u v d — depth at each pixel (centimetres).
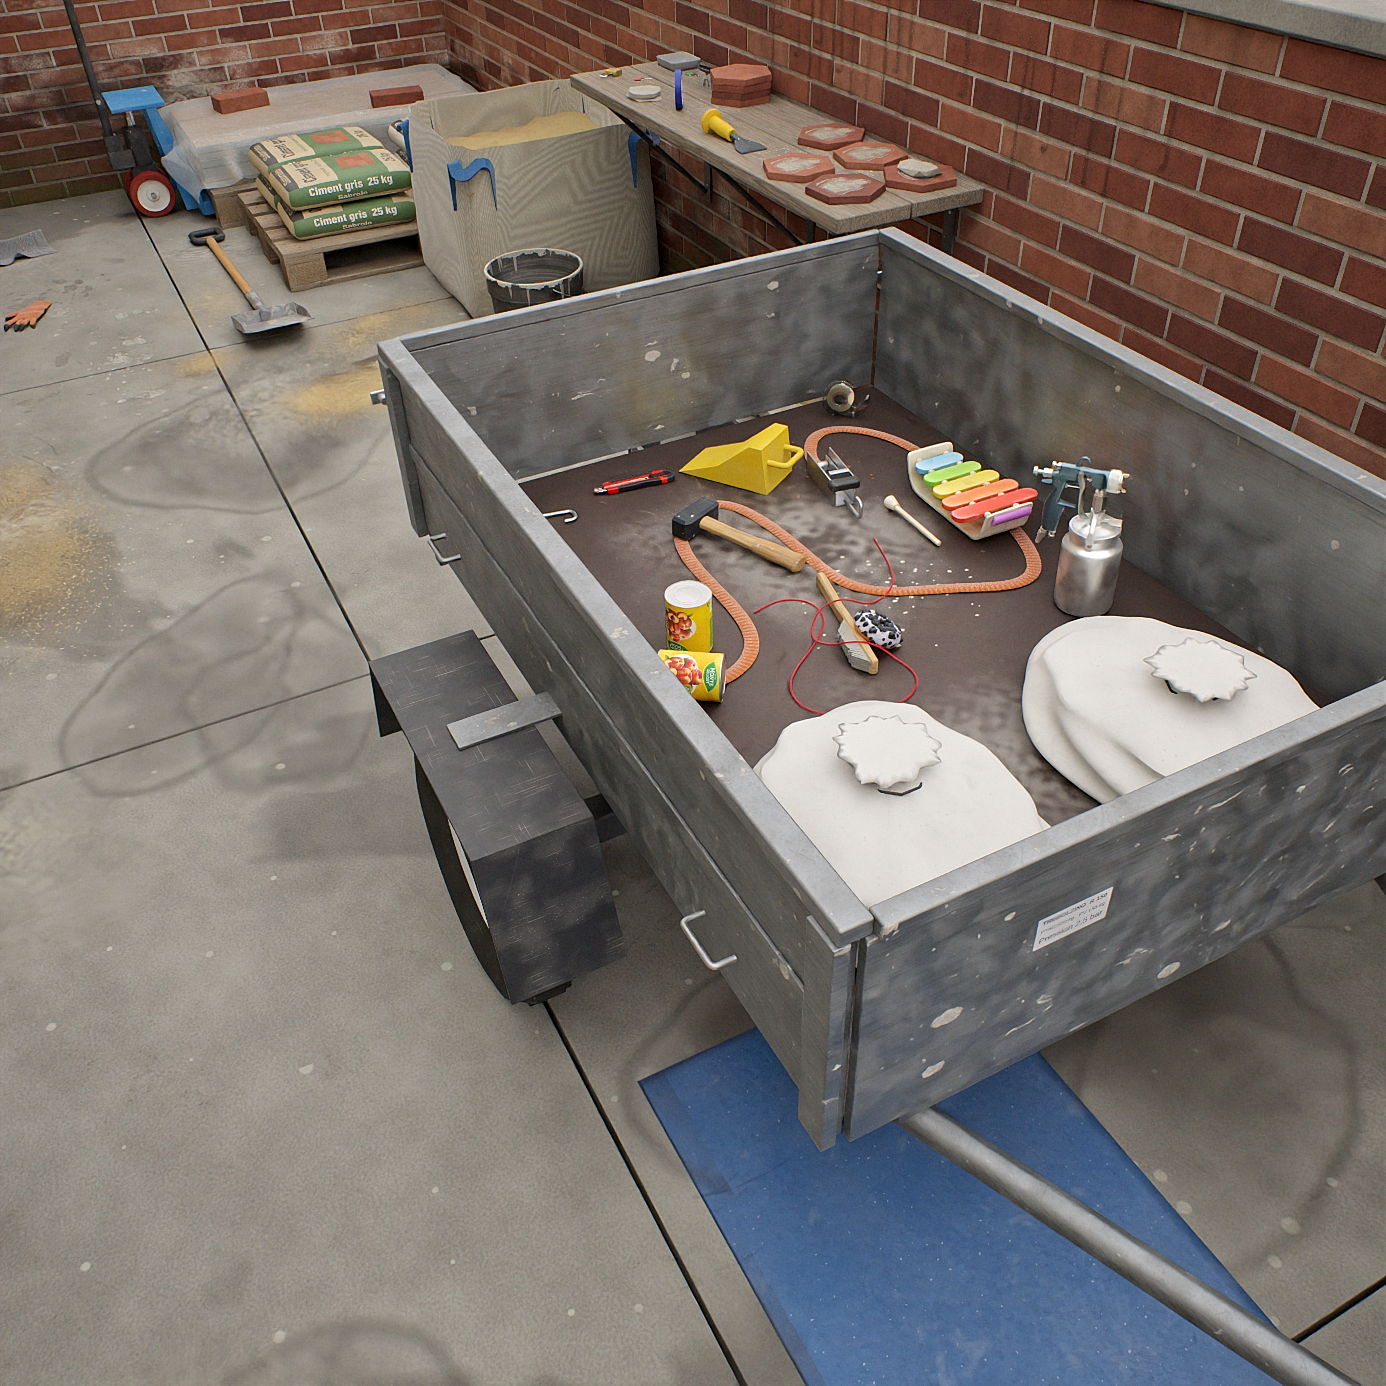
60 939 226.8
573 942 177.7
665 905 228.5
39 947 225.5
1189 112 230.1
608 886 177.7
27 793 257.1
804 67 335.6
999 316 232.2
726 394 261.4
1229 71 220.1
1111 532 200.5
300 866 238.9
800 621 210.7
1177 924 147.3
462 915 218.0
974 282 234.0
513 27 512.0
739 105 341.8
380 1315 172.9
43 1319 173.9
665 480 247.0
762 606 214.3
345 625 299.2
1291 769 138.3
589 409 248.2
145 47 540.1
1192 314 244.5
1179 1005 208.2
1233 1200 181.8
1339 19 197.5
